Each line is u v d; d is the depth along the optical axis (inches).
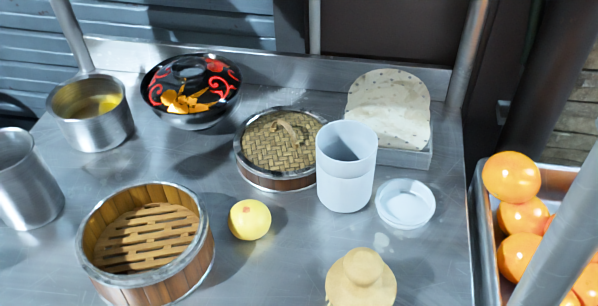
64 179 26.13
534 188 23.46
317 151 22.27
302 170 24.49
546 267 11.38
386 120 24.66
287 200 25.02
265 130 26.51
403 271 22.22
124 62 31.87
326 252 22.91
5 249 23.27
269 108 27.69
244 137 26.36
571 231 10.33
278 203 24.89
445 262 22.53
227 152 27.36
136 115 29.51
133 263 22.64
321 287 21.70
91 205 24.93
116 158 27.12
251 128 26.80
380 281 20.21
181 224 22.84
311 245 23.18
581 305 22.15
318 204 24.83
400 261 22.57
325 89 30.82
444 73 28.66
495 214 27.16
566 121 31.33
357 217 24.26
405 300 21.27
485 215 24.07
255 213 22.74
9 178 21.57
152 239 22.31
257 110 29.75
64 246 23.32
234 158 27.05
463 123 31.30
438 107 29.80
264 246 23.16
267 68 30.38
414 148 25.69
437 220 24.11
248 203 23.11
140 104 30.19
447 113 29.42
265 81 31.12
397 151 25.67
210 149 27.53
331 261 22.58
